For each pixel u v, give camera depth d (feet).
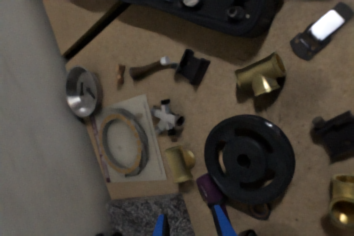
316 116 1.142
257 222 1.388
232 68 1.334
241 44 1.287
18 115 1.887
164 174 1.718
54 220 1.837
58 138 2.043
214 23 1.185
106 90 1.938
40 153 1.912
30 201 1.768
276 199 1.307
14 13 2.110
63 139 2.069
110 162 1.971
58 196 1.907
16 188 1.734
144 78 1.698
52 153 1.974
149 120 1.721
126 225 1.883
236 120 1.234
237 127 1.251
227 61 1.344
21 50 2.054
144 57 1.669
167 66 1.574
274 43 1.196
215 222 0.517
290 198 1.265
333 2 1.042
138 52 1.693
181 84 1.535
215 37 1.362
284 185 1.149
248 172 1.246
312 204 1.209
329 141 1.096
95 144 2.124
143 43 1.656
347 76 1.053
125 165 1.935
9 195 1.694
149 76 1.670
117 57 1.814
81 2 1.946
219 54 1.364
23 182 1.774
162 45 1.571
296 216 1.261
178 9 1.312
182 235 1.577
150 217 1.719
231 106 1.370
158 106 1.611
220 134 1.310
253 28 1.096
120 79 1.776
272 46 1.203
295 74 1.165
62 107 2.149
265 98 1.260
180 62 1.434
